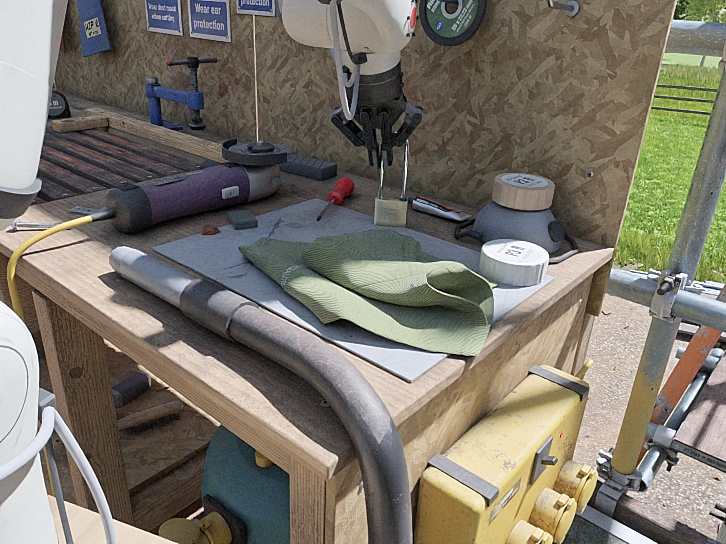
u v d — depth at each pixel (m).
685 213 1.042
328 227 0.910
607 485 1.283
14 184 0.267
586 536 1.213
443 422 0.652
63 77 1.878
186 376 0.573
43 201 0.974
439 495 0.626
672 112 21.038
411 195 1.081
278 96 1.269
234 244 0.837
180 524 0.859
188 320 0.651
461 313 0.670
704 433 1.751
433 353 0.605
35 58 0.265
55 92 1.513
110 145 1.313
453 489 0.620
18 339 0.271
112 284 0.721
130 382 1.392
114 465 1.046
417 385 0.561
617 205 0.873
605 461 1.299
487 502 0.611
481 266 0.782
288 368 0.545
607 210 0.884
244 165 0.979
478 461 0.658
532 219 0.843
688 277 1.072
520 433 0.703
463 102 0.987
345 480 0.527
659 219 10.949
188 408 1.378
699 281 8.444
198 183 0.913
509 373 0.764
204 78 1.416
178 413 1.346
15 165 0.265
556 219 0.941
